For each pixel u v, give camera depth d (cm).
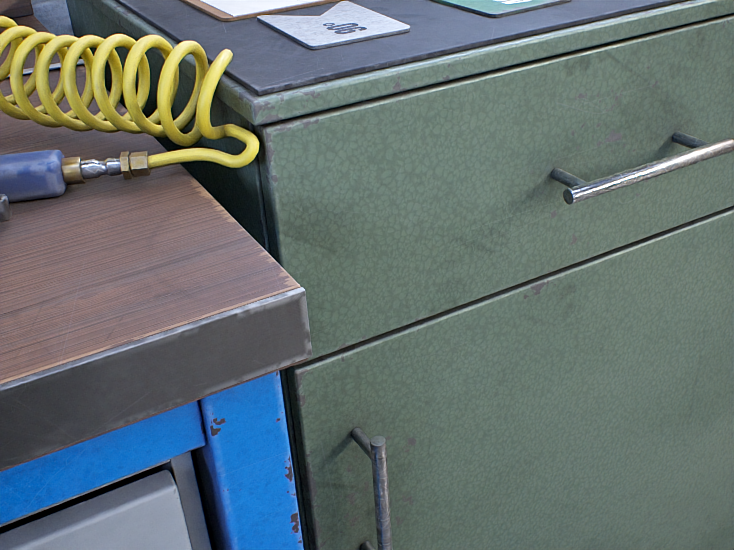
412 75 54.9
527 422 77.0
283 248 55.9
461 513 78.0
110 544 45.2
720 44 68.1
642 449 88.7
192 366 39.0
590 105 64.0
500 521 81.6
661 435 89.4
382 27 60.9
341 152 54.9
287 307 40.2
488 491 78.6
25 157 50.7
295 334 41.1
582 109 63.7
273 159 52.7
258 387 45.3
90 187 52.3
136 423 43.0
